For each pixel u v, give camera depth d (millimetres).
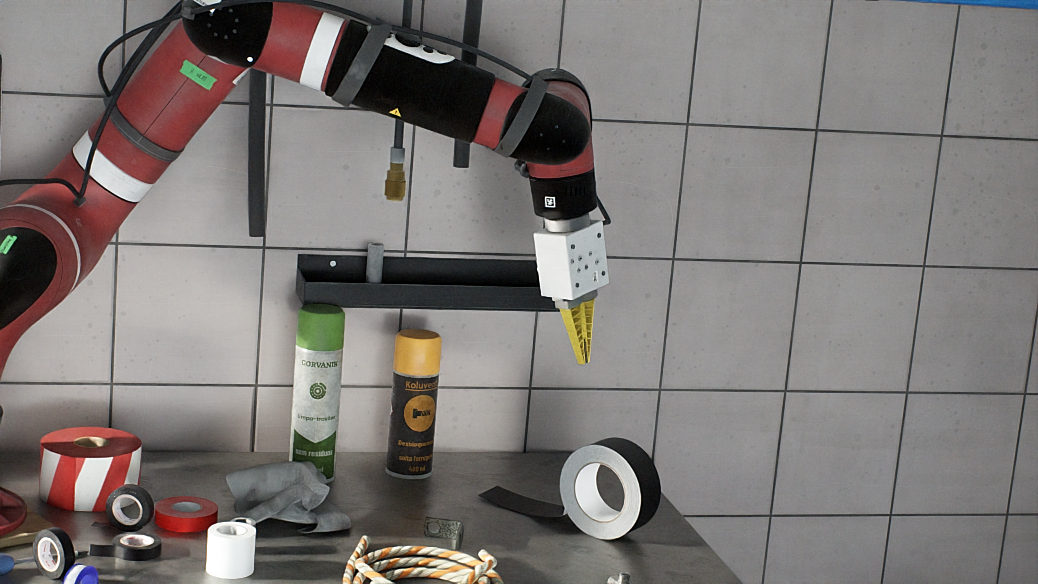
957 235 3016
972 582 3175
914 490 3108
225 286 2763
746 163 2904
